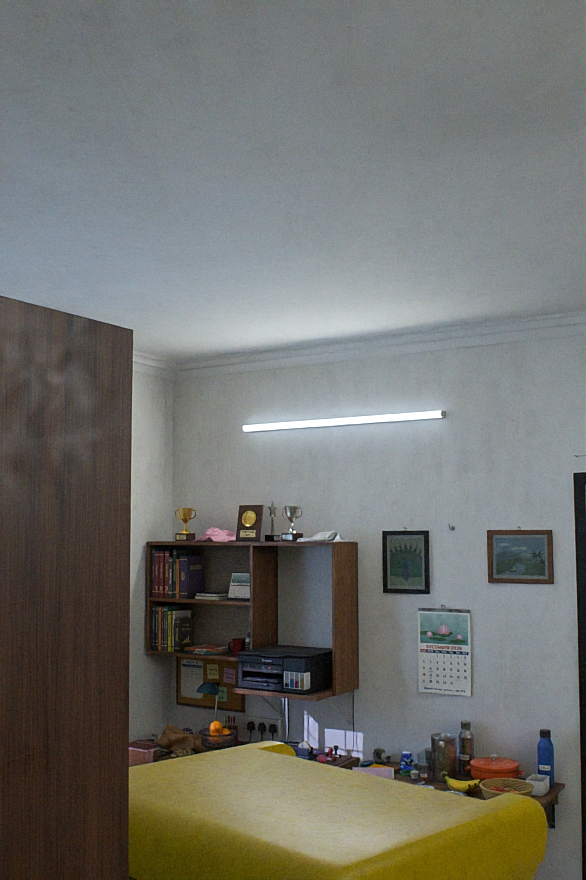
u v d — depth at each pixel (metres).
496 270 3.358
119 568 0.858
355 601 4.487
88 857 0.802
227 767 2.118
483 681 4.155
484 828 1.727
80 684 0.808
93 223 2.825
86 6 1.640
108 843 0.823
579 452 4.015
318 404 4.725
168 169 2.405
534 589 4.069
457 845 1.660
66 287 3.566
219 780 1.999
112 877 0.825
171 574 4.853
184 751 4.429
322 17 1.685
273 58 1.835
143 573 4.923
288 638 4.704
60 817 0.778
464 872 1.670
